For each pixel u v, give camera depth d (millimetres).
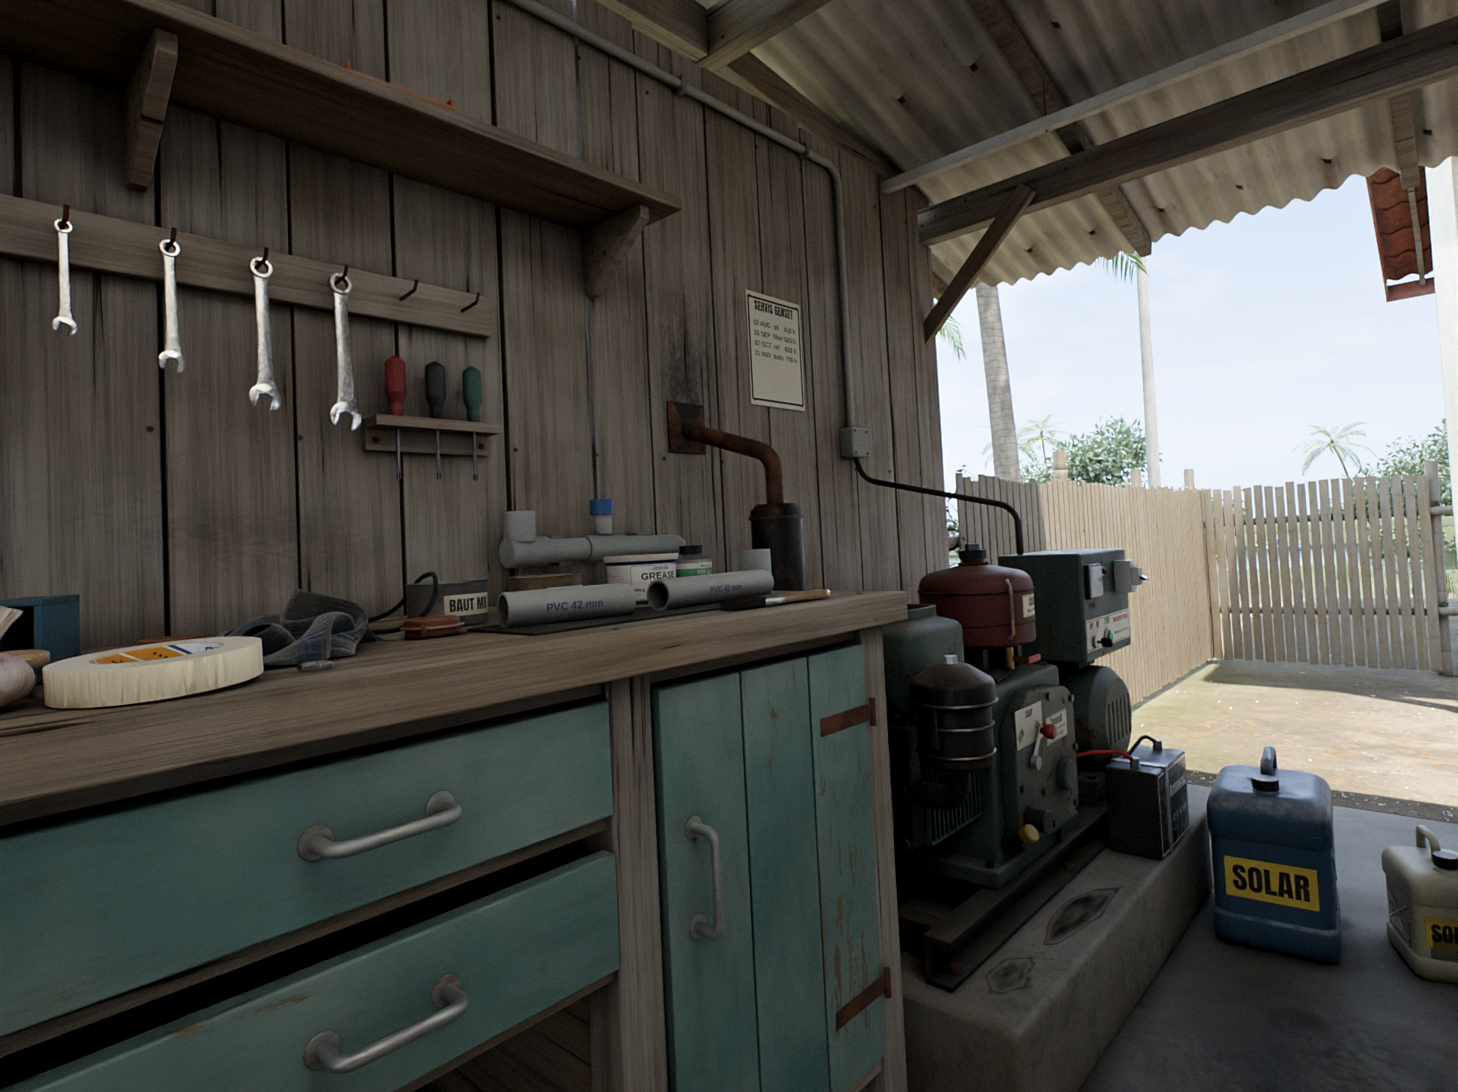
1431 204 3709
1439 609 4464
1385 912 1891
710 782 930
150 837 540
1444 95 2107
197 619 1076
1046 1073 1249
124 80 1028
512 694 724
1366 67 1871
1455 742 3218
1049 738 1575
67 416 989
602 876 810
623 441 1640
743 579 1179
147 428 1046
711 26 1979
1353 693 4172
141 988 546
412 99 1127
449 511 1352
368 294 1252
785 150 2109
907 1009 1313
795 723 1051
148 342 1055
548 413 1509
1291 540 4912
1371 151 2315
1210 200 2608
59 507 978
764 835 994
